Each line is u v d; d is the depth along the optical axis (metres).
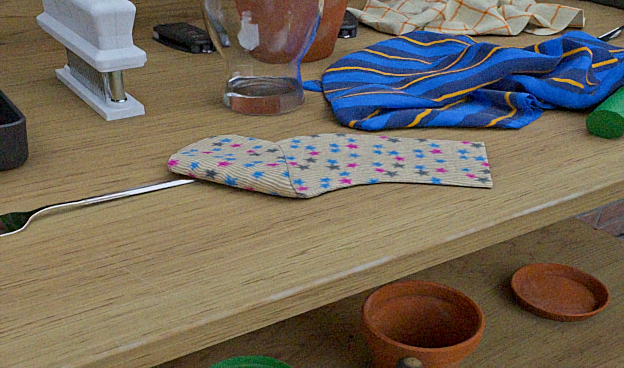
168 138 0.479
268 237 0.367
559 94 0.521
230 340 1.036
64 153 0.455
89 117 0.510
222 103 0.539
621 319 1.092
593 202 0.430
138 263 0.345
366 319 0.891
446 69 0.584
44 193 0.407
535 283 1.163
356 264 0.346
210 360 0.998
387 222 0.383
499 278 1.186
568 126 0.507
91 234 0.368
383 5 0.780
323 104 0.540
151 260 0.347
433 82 0.538
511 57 0.520
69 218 0.382
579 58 0.533
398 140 0.473
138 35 0.702
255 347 1.023
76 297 0.320
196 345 0.312
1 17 0.656
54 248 0.355
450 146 0.466
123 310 0.312
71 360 0.283
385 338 0.860
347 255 0.353
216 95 0.554
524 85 0.528
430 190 0.417
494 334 1.056
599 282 1.138
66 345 0.291
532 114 0.515
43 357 0.284
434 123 0.495
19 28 0.670
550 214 0.411
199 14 0.759
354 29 0.702
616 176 0.436
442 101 0.518
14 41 0.674
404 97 0.510
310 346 1.027
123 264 0.344
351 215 0.389
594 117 0.484
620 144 0.480
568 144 0.479
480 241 0.387
